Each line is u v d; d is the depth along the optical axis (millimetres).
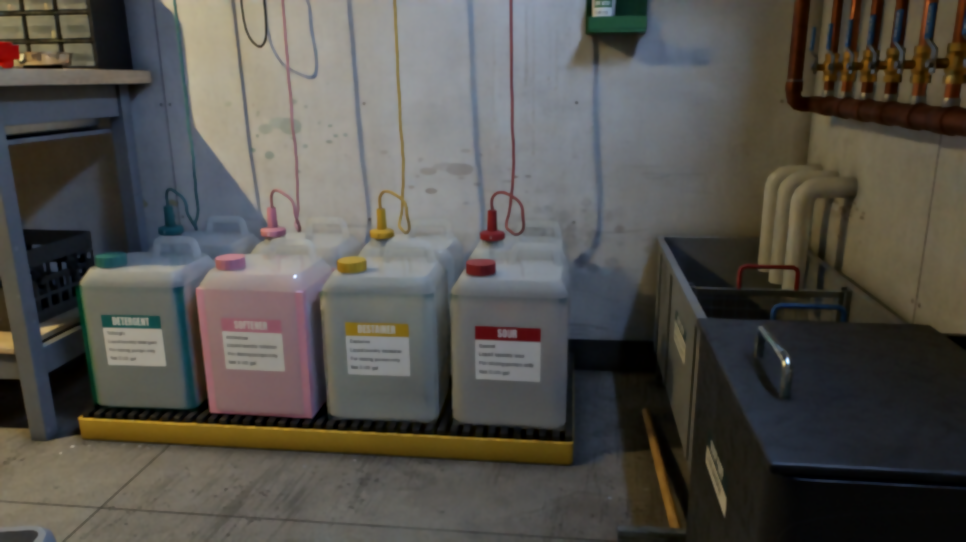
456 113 2085
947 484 646
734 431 810
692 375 1438
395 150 2135
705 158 2034
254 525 1476
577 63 2010
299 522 1485
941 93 1273
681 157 2041
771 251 1846
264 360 1746
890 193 1469
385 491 1593
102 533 1455
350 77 2096
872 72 1334
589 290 2172
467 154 2112
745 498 753
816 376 847
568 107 2043
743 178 2035
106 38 2012
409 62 2065
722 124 2005
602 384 2132
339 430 1853
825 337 971
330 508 1532
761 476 693
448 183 2141
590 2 1960
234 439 1779
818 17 1907
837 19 1618
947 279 1239
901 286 1411
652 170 2060
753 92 1974
